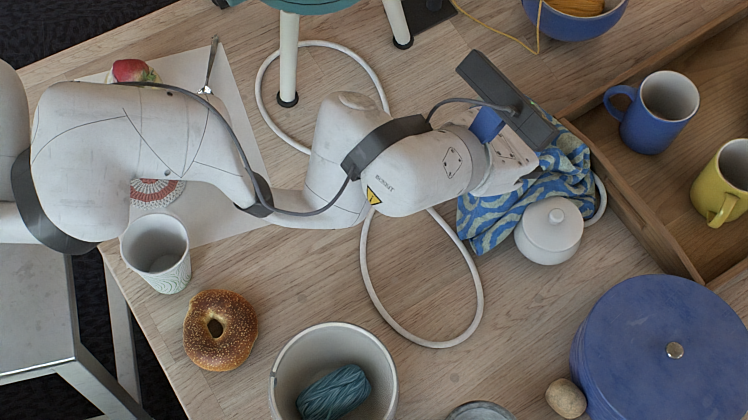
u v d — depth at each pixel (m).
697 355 1.073
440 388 1.132
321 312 1.164
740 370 1.070
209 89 1.275
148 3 2.238
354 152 0.884
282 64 1.226
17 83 0.868
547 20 1.271
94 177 0.802
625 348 1.073
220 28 1.330
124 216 0.829
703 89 1.316
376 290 1.179
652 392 1.054
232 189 0.877
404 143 0.880
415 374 1.138
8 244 1.272
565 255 1.160
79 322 1.911
